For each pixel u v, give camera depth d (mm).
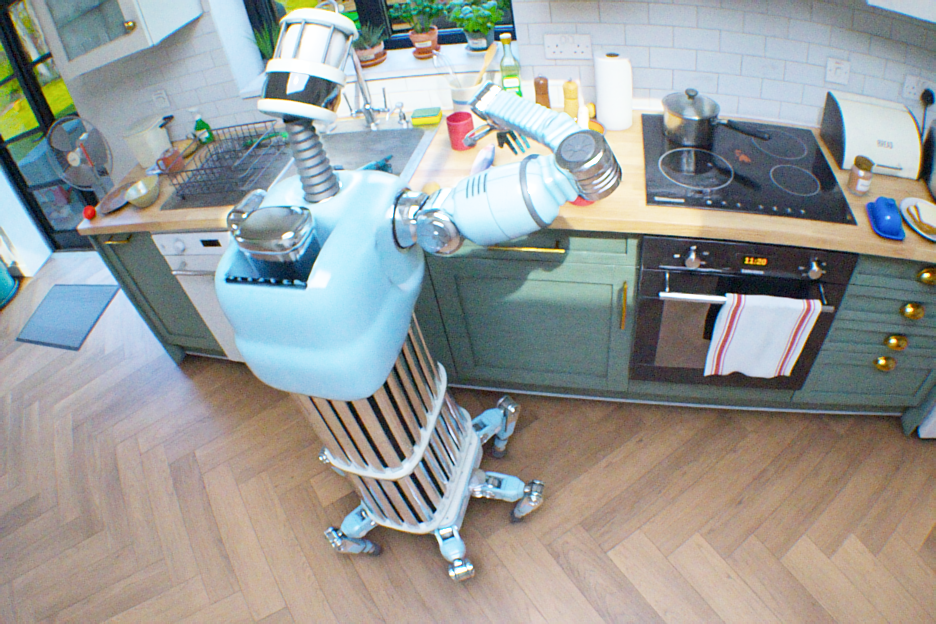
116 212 1824
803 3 1203
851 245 1130
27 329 3000
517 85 1590
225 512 1914
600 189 855
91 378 2550
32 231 3444
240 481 2004
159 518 1920
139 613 1629
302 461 2033
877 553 1354
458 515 1532
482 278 1615
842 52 1264
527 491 1561
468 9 1564
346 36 852
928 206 1110
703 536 1583
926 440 1561
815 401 1645
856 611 1249
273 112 826
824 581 1358
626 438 1888
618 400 1996
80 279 3268
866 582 1302
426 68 1721
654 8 1386
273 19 1915
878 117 1228
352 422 1085
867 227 1138
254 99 1955
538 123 935
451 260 1579
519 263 1527
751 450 1749
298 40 784
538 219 877
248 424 2192
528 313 1680
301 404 1095
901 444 1588
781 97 1462
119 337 2738
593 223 1315
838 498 1536
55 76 11574
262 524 1864
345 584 1673
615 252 1425
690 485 1716
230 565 1757
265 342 926
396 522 1471
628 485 1765
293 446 2087
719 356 1450
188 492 1994
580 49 1548
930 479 1453
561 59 1600
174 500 1973
